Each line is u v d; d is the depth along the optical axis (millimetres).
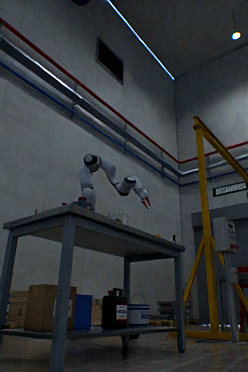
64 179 6307
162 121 10833
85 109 7213
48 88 6498
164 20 10108
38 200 5648
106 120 7615
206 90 11400
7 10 6027
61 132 6534
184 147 11195
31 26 6480
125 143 8470
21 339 3260
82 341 3143
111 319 2112
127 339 2726
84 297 2009
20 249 5122
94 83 7924
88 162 2566
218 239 3529
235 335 3209
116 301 2163
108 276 6765
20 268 5046
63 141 6524
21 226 1991
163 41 10879
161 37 10730
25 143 5687
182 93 12104
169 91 11960
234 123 10216
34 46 6192
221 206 9566
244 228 8883
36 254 5359
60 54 7061
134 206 8212
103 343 2971
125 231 2089
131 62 9867
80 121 7131
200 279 9186
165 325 7218
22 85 5929
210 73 11540
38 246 5429
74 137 6839
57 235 2225
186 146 11153
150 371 1573
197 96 11578
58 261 5721
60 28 7265
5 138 5353
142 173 8929
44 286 1752
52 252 5653
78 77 7428
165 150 10135
